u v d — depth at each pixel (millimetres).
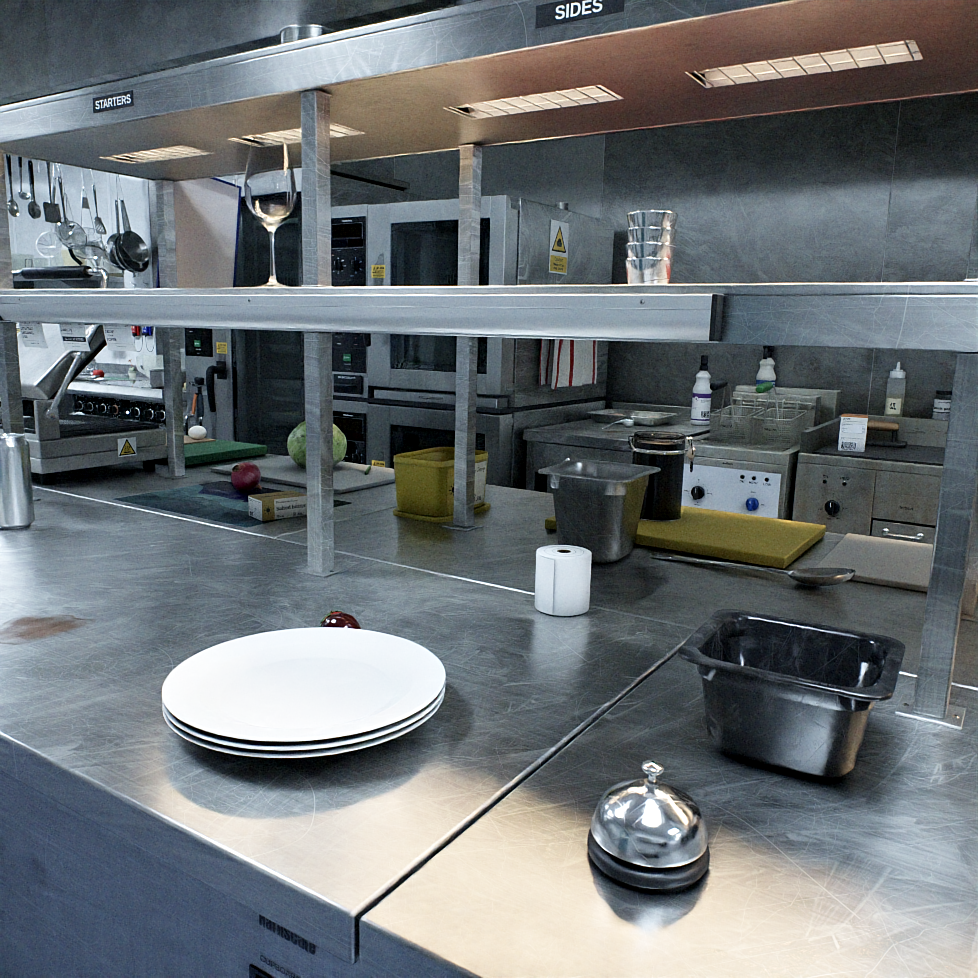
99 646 1000
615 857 596
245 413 4031
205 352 4009
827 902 579
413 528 1623
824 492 2777
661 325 920
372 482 2026
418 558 1413
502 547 1498
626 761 762
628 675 953
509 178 4147
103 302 1450
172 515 1683
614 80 1110
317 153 1195
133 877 829
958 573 827
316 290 1215
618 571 1365
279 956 647
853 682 810
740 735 751
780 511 2822
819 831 661
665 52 994
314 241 1217
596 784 722
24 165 6337
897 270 3289
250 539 1511
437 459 1853
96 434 2054
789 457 2787
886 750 794
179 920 796
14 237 6539
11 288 1703
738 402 3363
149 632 1049
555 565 1133
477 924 549
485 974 507
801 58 1011
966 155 3114
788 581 1333
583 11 942
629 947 532
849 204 3348
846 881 602
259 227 3897
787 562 1404
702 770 750
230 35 2877
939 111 3140
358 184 3729
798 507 2829
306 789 703
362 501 1860
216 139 1528
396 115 1322
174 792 694
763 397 3307
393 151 1595
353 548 1467
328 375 1266
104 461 2062
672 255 1040
